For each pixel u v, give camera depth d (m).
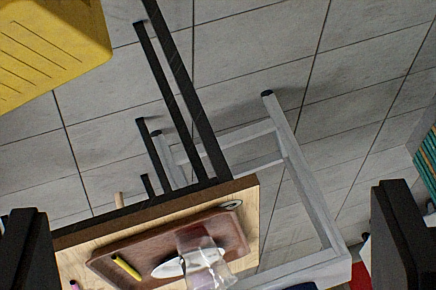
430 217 5.111
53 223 3.504
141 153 3.150
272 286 2.771
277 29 2.630
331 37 2.800
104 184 3.304
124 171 3.252
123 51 2.449
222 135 2.967
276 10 2.523
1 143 2.716
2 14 1.314
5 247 0.189
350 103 3.378
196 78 2.750
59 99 2.580
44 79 1.532
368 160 4.118
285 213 4.474
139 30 2.320
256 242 1.924
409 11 2.815
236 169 3.279
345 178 4.262
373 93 3.362
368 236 5.418
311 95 3.180
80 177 3.173
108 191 3.383
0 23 1.335
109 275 1.729
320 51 2.868
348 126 3.605
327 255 2.779
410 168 4.476
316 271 2.784
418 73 3.327
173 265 1.837
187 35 2.485
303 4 2.543
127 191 3.450
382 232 0.195
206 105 2.959
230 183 1.571
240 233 1.733
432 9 2.857
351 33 2.822
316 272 2.798
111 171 3.211
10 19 1.334
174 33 2.451
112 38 2.366
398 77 3.303
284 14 2.560
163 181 2.783
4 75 1.477
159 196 1.606
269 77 2.921
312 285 2.894
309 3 2.549
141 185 3.441
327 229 2.806
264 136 3.397
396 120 3.733
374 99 3.423
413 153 4.021
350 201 4.675
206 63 2.680
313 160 3.854
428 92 3.551
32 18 1.351
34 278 0.187
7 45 1.397
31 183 3.071
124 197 3.500
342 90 3.234
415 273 0.173
